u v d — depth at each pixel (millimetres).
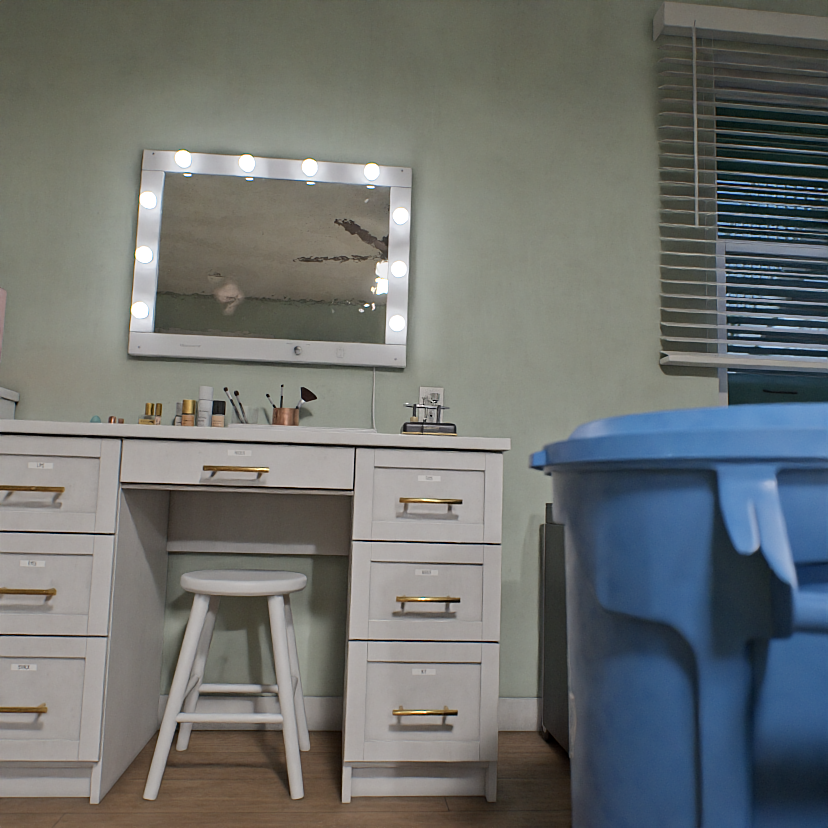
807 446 648
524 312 2221
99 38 2190
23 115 2144
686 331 2263
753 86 2502
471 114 2273
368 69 2258
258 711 2020
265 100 2217
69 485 1561
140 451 1574
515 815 1518
